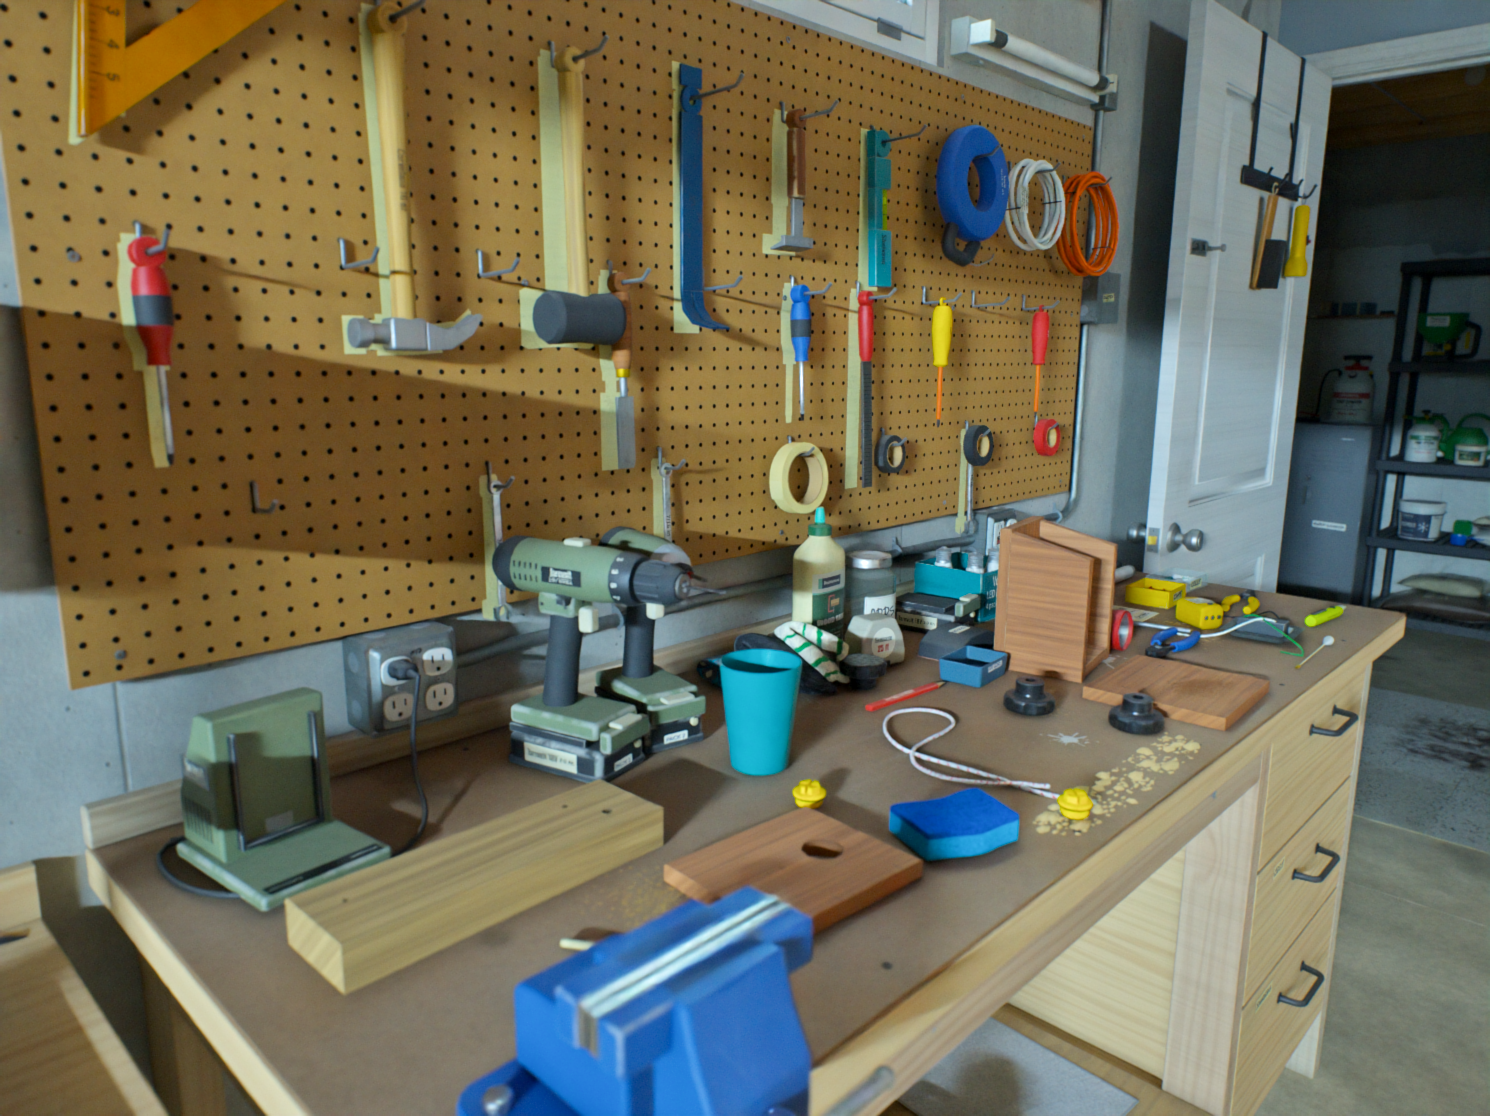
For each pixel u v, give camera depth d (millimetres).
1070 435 2139
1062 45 1944
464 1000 703
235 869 843
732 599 1497
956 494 1851
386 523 1064
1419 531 4711
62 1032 744
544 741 1077
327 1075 630
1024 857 906
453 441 1107
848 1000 706
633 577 1008
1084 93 1962
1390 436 4697
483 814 983
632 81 1210
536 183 1136
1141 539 2337
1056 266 1997
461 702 1181
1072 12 1954
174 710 962
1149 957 1576
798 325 1441
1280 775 1457
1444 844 2832
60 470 849
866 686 1339
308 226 966
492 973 734
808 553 1469
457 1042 661
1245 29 2194
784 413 1486
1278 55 2352
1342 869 1842
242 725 851
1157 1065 1592
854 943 774
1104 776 1077
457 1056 648
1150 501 2258
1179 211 2132
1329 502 4899
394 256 997
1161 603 1787
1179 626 1669
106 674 895
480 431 1129
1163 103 2290
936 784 1057
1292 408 2789
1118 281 2129
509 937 779
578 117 1107
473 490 1133
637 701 1132
